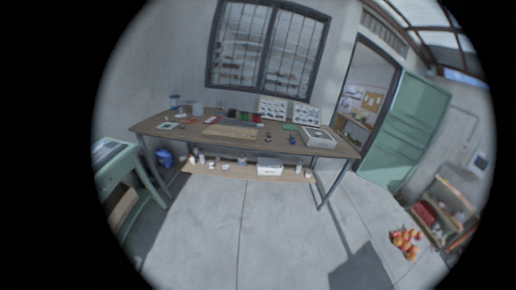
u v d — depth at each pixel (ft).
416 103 4.020
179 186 3.128
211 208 2.995
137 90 1.931
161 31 1.671
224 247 2.149
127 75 1.339
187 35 2.137
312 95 4.058
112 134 1.205
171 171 3.475
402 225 3.521
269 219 3.313
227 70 3.285
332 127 12.561
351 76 11.792
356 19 2.742
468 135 2.178
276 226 3.152
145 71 2.020
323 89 4.005
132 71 1.478
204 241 2.067
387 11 2.472
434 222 3.025
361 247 2.766
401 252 2.389
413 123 4.293
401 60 3.687
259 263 2.062
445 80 3.098
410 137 4.542
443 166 3.357
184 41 2.205
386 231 3.306
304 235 3.048
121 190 1.271
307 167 5.298
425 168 4.383
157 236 1.473
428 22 1.637
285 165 5.063
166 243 1.486
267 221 3.233
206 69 2.904
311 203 4.269
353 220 3.771
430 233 2.599
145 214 1.693
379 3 2.303
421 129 4.118
